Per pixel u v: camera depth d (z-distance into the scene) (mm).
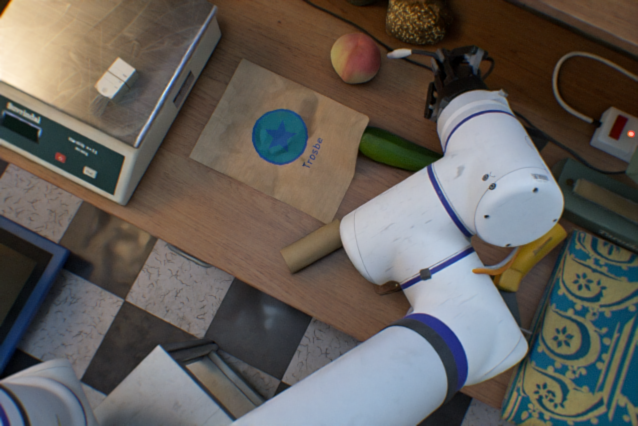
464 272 714
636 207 963
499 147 688
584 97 1062
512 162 666
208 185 1026
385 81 1062
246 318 1758
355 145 998
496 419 1719
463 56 870
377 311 994
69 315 1753
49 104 929
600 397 940
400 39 1060
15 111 965
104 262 1780
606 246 991
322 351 1745
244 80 1055
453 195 702
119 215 1016
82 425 848
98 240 1790
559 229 978
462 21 1083
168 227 1013
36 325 1747
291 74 1062
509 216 667
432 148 1042
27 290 1630
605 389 944
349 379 574
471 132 725
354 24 1074
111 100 920
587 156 1044
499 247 1015
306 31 1076
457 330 667
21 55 940
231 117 1044
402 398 586
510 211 662
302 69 1064
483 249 1014
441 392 630
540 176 651
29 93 930
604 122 1021
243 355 1740
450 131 759
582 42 1079
